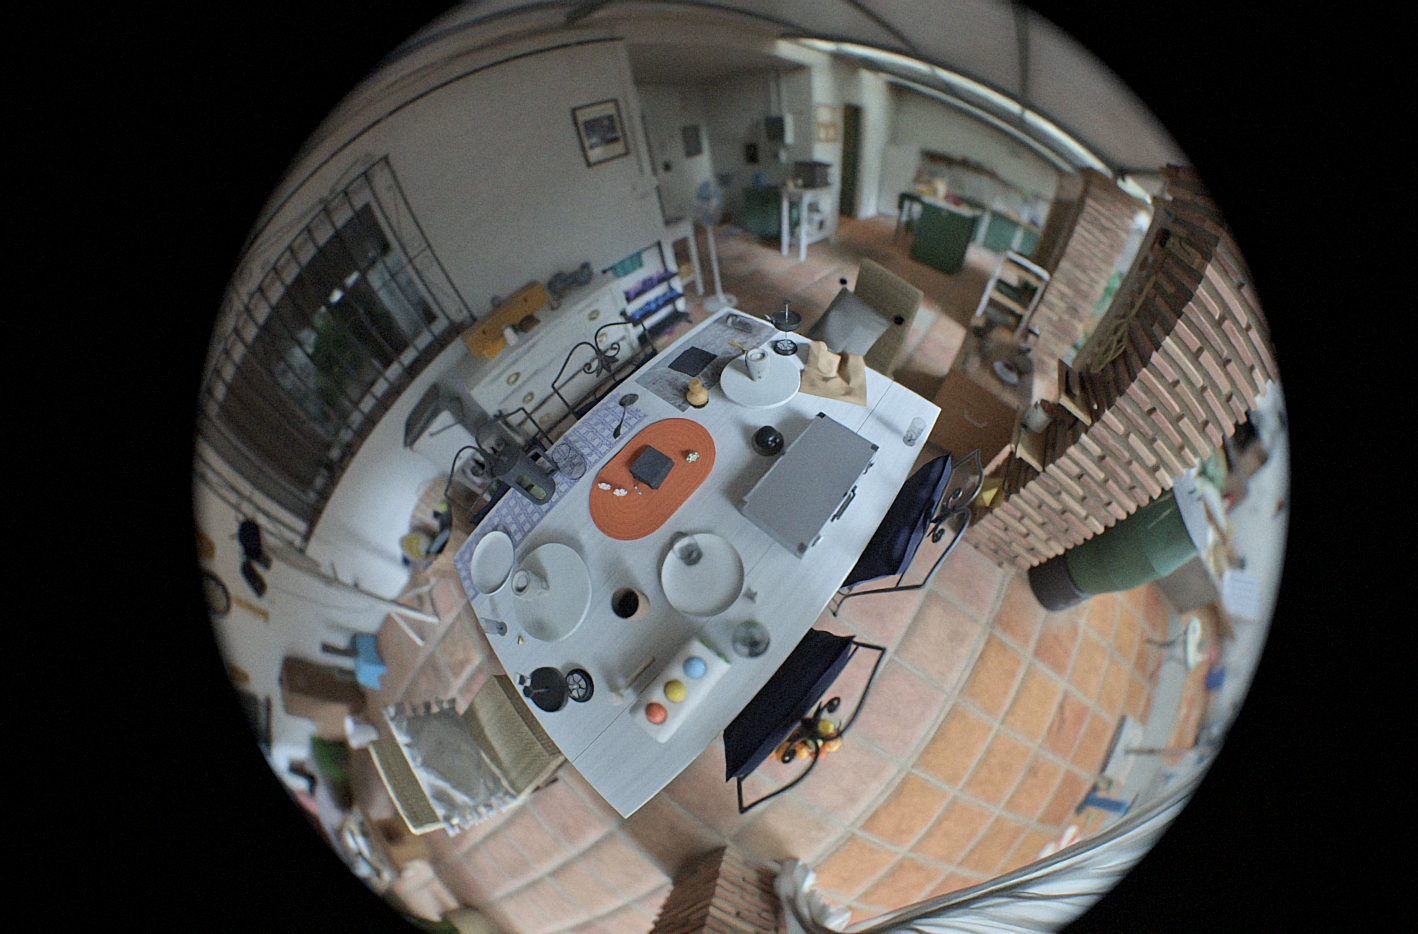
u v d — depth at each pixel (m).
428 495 1.441
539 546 0.855
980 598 1.320
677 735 0.591
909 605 1.367
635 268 1.979
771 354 1.076
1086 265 1.054
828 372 1.078
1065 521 0.884
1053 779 0.650
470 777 0.533
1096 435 0.595
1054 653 1.063
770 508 0.791
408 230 0.681
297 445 0.591
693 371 1.145
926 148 2.840
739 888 0.574
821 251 3.275
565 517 0.898
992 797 0.744
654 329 2.431
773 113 2.154
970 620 1.275
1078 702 0.853
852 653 0.655
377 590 1.330
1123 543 0.664
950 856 0.601
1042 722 0.883
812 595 0.738
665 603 0.756
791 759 0.471
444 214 0.800
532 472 0.830
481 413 1.620
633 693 0.645
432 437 1.176
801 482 0.818
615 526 0.857
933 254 2.885
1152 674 0.636
